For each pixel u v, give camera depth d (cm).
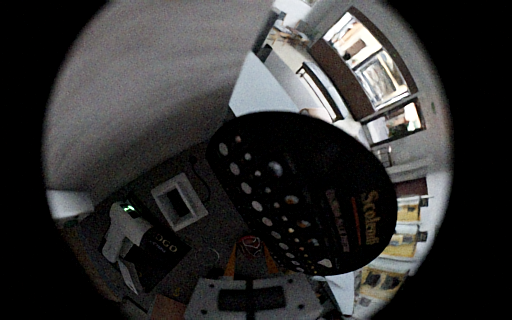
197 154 23.0
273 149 12.5
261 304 5.2
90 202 5.9
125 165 10.4
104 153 6.0
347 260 9.3
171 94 7.1
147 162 14.4
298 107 35.7
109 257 7.3
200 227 19.9
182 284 14.2
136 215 13.8
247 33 5.3
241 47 6.4
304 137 9.9
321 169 9.7
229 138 16.4
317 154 9.6
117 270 7.9
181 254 16.3
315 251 13.0
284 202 14.0
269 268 12.3
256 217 19.3
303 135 9.9
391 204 5.2
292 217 13.9
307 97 39.2
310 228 12.5
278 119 10.9
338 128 7.7
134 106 5.5
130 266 10.4
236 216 22.7
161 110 7.9
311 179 10.7
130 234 10.6
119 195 15.2
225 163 19.2
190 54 5.0
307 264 15.2
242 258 20.6
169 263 14.7
